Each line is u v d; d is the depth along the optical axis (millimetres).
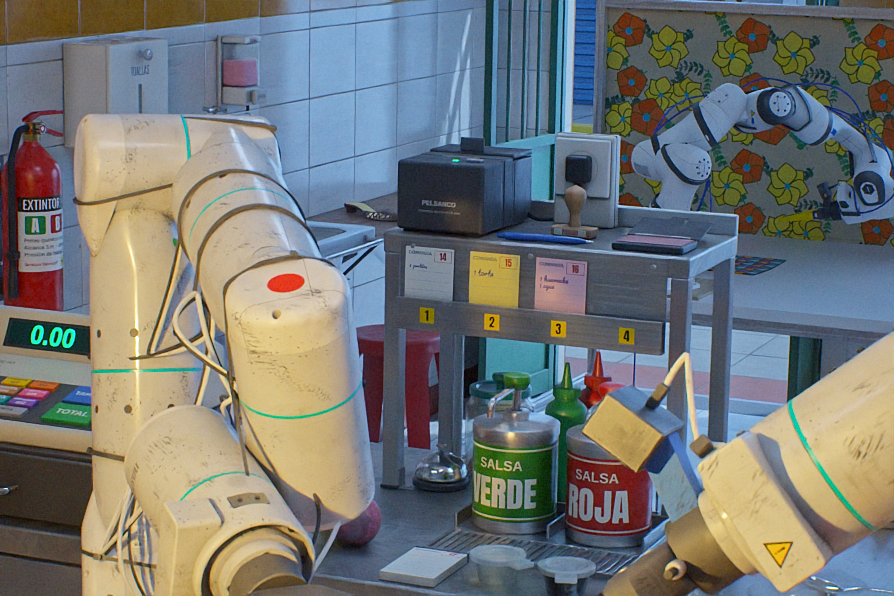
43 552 3084
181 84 5930
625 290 3115
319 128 6689
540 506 3070
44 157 5130
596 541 3015
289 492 1820
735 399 7961
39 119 5126
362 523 3005
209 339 1875
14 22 5211
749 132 6265
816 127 6236
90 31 5507
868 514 1403
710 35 7041
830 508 1398
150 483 1801
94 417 2113
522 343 7815
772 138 7010
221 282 1844
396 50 7131
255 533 1716
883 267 6539
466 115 7697
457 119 7629
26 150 5125
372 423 7005
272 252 1822
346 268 6944
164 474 1790
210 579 1720
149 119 2097
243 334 1757
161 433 1826
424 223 3238
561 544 3032
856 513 1401
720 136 6120
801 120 6229
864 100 6867
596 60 7185
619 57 7181
